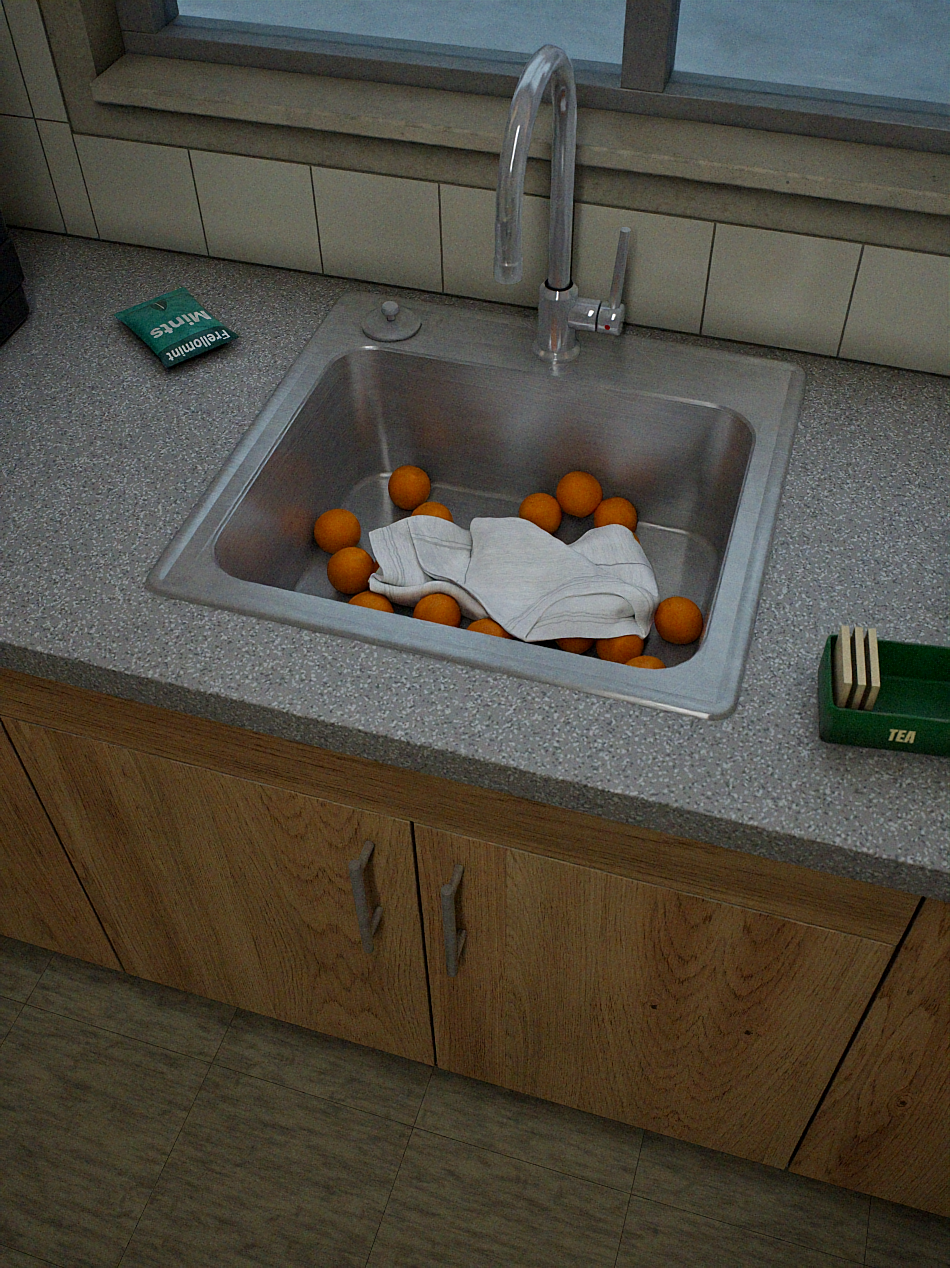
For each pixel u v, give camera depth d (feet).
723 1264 5.100
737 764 3.180
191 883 4.598
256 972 5.028
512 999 4.485
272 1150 5.446
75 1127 5.523
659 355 4.375
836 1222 5.203
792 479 3.928
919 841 3.015
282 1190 5.329
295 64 4.410
